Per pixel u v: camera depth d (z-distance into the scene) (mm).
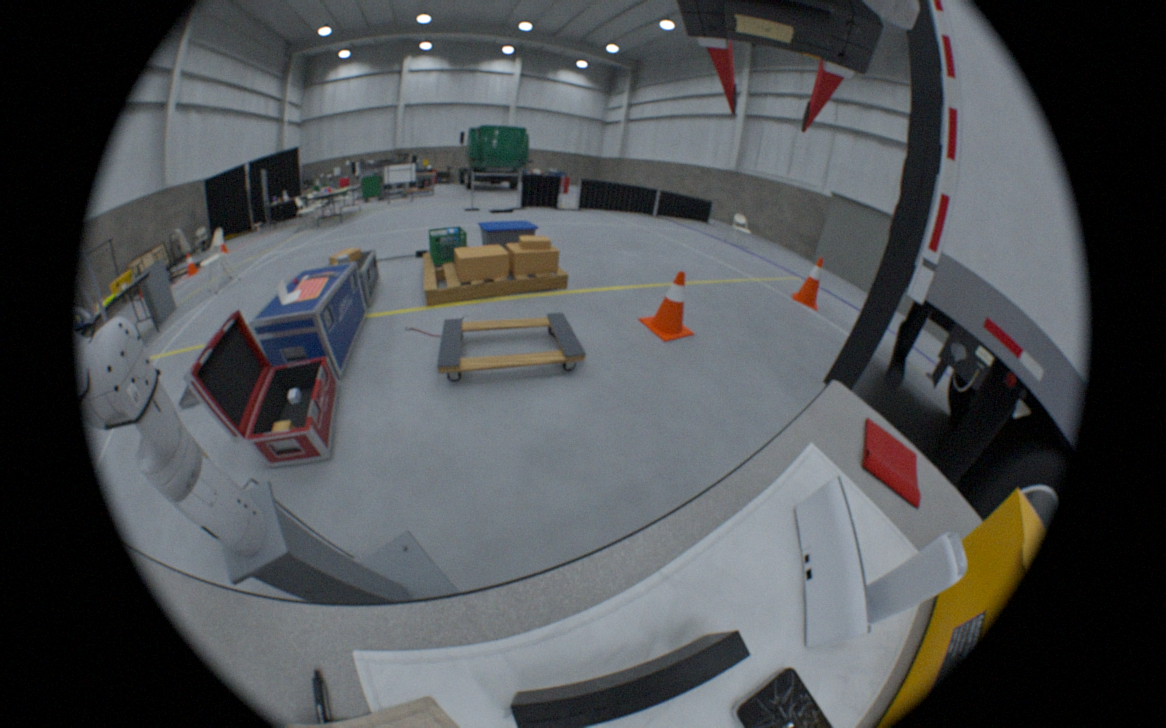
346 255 1692
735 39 98
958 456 466
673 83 11707
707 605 157
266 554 126
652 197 8071
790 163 7997
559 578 184
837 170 6390
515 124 15607
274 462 642
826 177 6873
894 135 3946
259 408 676
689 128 11855
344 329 1329
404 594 468
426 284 2018
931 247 580
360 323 1614
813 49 72
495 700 73
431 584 548
